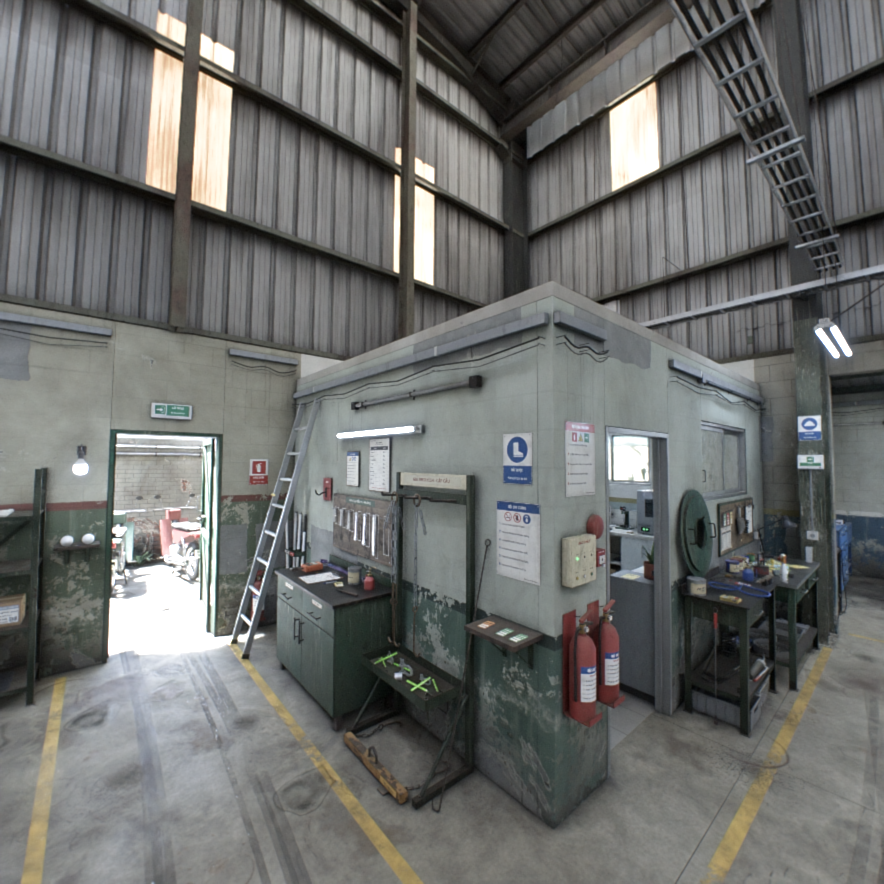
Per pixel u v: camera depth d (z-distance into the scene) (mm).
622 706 3044
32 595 2985
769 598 3283
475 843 1927
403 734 2722
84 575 3539
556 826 2013
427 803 2161
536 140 7542
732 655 3342
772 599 3268
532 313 2228
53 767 2349
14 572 2932
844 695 3147
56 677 3340
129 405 3791
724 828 1994
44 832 1925
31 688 2958
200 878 1735
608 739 2349
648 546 5242
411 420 3044
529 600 2173
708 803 2149
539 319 2143
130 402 3796
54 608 3404
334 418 4022
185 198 3960
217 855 1844
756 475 4642
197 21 4059
